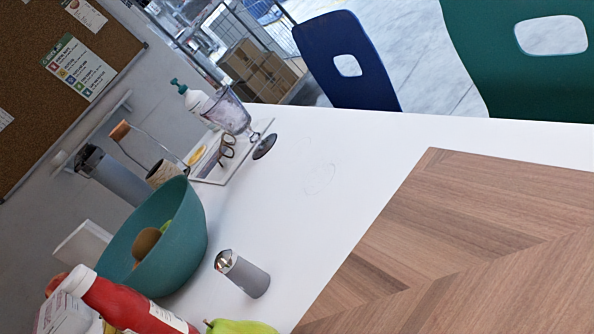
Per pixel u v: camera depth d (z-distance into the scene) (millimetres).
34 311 2341
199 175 1183
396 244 499
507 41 775
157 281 748
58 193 2306
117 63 2321
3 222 2219
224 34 3454
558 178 408
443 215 478
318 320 506
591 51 661
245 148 1066
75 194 2341
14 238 2250
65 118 2255
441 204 491
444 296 410
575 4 636
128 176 1278
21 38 2124
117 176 1257
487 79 860
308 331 506
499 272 387
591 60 671
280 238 689
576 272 342
